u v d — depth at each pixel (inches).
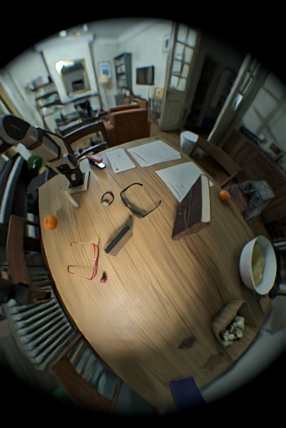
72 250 13.96
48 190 18.61
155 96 63.79
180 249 14.06
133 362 6.79
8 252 8.89
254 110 20.68
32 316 15.42
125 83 73.95
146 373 5.64
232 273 11.88
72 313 10.05
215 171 61.78
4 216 17.65
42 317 19.38
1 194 20.15
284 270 28.55
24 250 28.87
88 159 20.22
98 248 14.20
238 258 12.76
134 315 10.50
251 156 33.65
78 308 10.51
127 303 11.25
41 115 71.90
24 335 8.50
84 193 17.81
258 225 44.75
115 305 11.09
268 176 29.08
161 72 43.40
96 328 9.37
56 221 13.31
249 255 9.30
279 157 21.47
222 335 7.25
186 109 66.72
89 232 15.08
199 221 7.51
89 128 23.95
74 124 38.26
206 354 6.28
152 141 24.62
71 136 22.27
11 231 10.67
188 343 7.85
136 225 15.50
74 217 16.02
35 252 36.19
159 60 33.09
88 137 81.03
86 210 16.48
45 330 16.38
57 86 48.40
